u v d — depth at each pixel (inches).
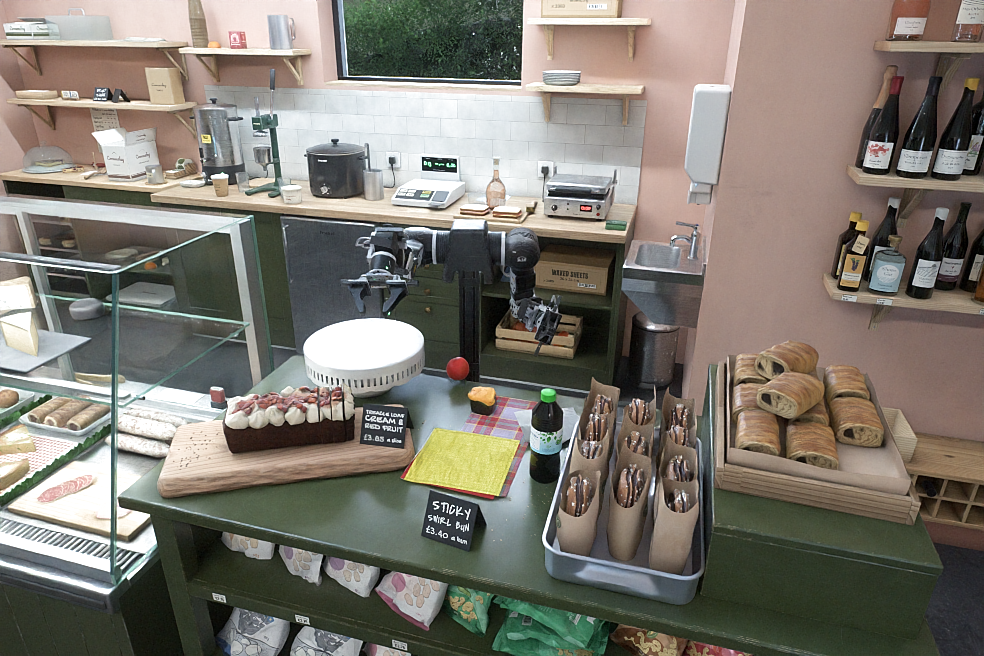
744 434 44.10
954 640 83.60
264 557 59.03
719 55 125.75
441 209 136.12
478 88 140.74
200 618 58.84
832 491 41.81
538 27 132.80
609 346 132.00
